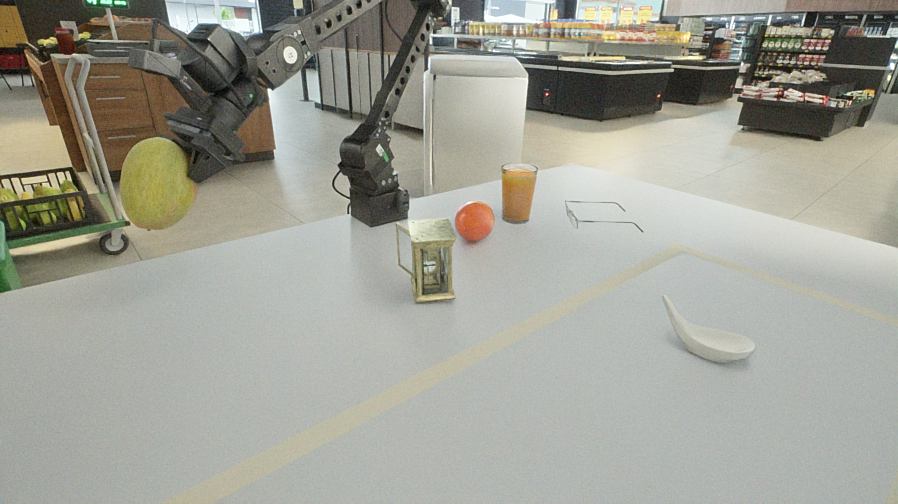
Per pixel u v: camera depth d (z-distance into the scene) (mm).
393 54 5342
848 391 550
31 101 6803
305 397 511
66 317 633
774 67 11221
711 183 4005
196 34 617
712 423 496
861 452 467
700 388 546
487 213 882
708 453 460
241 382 529
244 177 3698
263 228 2766
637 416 502
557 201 1160
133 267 770
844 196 3785
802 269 851
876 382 567
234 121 659
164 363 554
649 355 601
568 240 937
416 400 512
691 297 742
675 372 571
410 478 422
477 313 678
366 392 521
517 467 437
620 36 10488
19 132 4902
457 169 3026
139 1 5451
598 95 6714
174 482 410
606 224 1026
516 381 546
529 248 894
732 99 10416
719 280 799
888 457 462
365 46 5716
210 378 533
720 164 4659
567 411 505
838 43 7111
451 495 408
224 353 575
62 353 564
